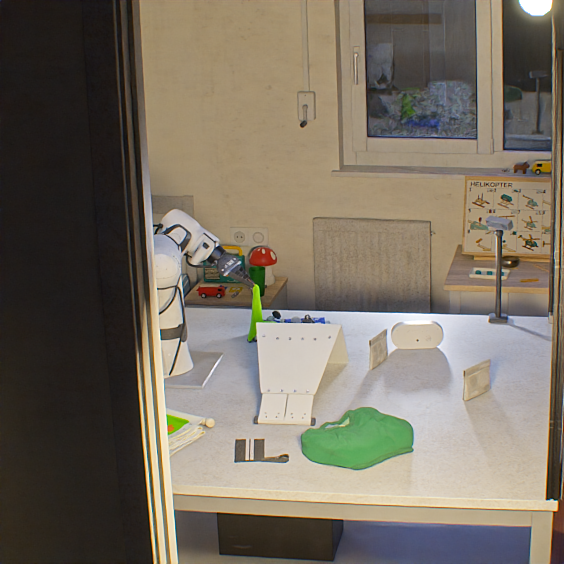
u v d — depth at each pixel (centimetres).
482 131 555.9
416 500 314.8
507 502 310.7
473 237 543.5
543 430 346.9
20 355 247.1
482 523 314.7
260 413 358.9
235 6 554.5
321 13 547.5
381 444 331.0
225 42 560.2
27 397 249.6
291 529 389.5
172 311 387.0
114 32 222.8
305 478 326.3
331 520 386.2
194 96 570.5
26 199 237.0
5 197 237.8
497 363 393.6
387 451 332.6
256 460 335.9
